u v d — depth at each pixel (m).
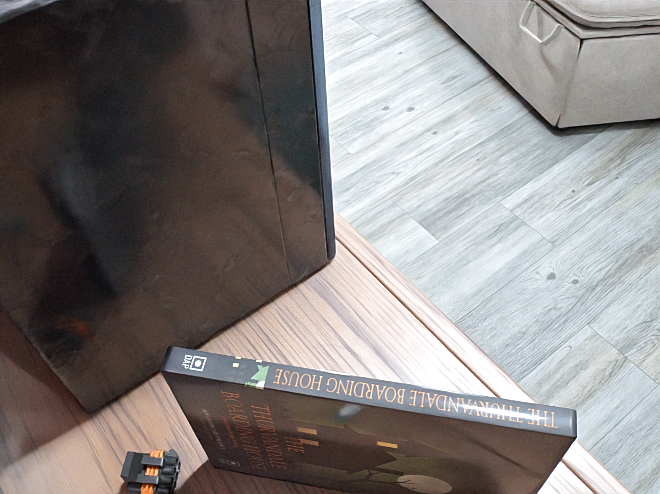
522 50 1.670
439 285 1.447
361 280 0.490
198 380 0.298
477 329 1.373
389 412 0.285
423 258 1.496
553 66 1.579
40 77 0.259
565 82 1.572
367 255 0.504
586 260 1.472
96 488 0.399
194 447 0.414
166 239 0.366
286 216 0.425
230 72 0.319
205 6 0.286
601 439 1.212
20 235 0.301
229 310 0.452
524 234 1.527
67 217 0.312
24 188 0.287
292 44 0.333
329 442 0.328
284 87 0.349
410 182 1.647
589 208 1.569
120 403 0.435
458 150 1.713
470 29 1.871
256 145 0.364
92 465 0.409
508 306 1.405
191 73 0.305
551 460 0.293
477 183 1.636
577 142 1.713
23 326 0.339
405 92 1.871
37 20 0.243
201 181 0.355
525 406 0.279
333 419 0.303
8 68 0.248
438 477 0.339
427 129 1.769
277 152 0.379
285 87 0.350
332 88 1.897
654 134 1.721
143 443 0.417
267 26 0.316
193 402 0.322
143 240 0.355
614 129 1.739
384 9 2.146
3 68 0.247
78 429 0.424
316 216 0.447
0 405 0.437
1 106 0.256
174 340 0.433
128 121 0.300
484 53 1.857
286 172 0.396
